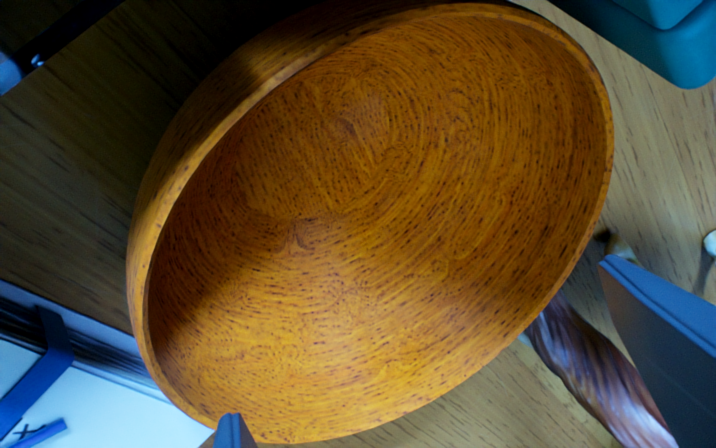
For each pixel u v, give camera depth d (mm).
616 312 121
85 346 228
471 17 187
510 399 368
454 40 203
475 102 222
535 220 232
